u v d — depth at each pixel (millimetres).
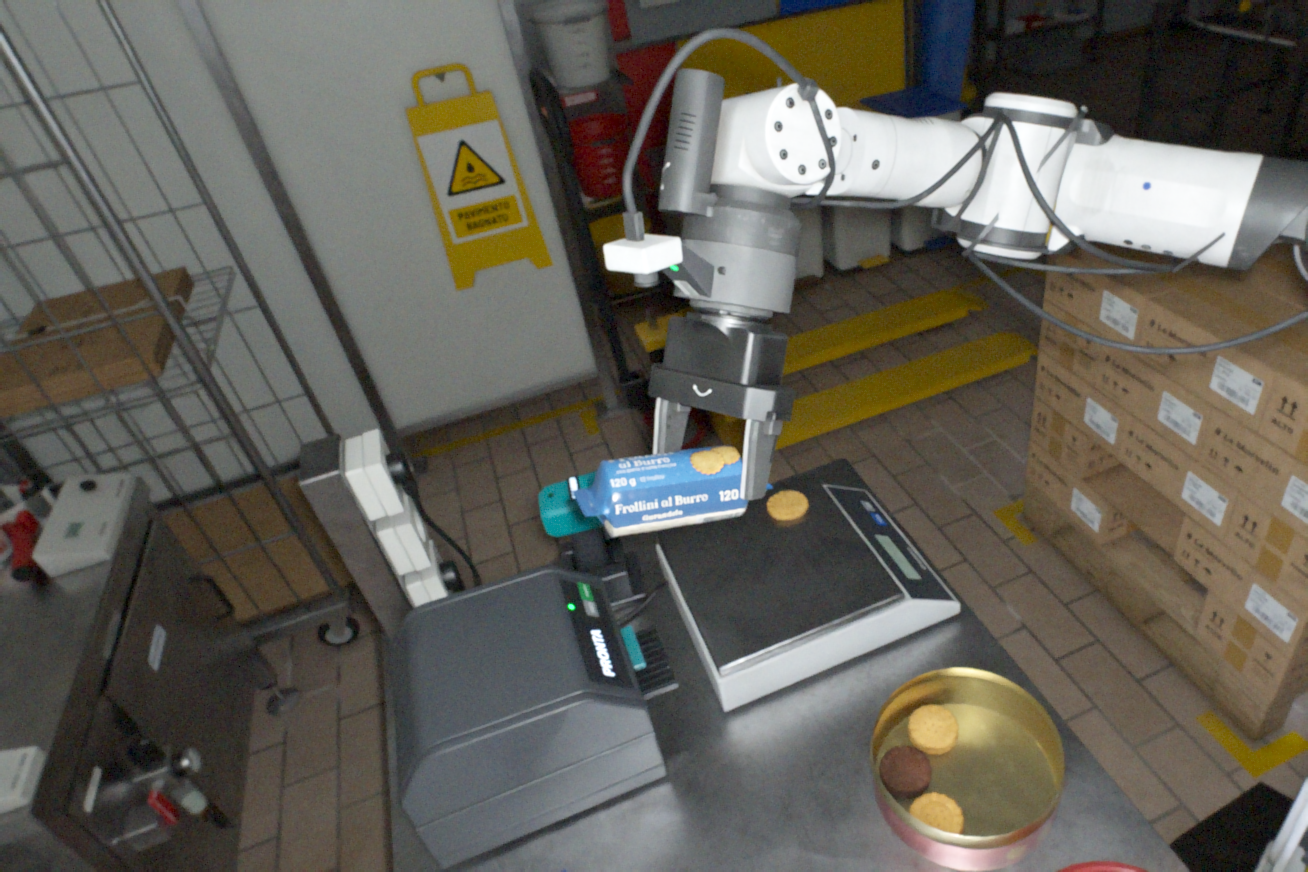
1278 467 1464
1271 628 1599
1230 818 1470
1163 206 674
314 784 1912
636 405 2648
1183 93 5109
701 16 3212
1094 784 840
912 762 859
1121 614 2055
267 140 2175
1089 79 5527
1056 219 659
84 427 2367
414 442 2975
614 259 534
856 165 643
